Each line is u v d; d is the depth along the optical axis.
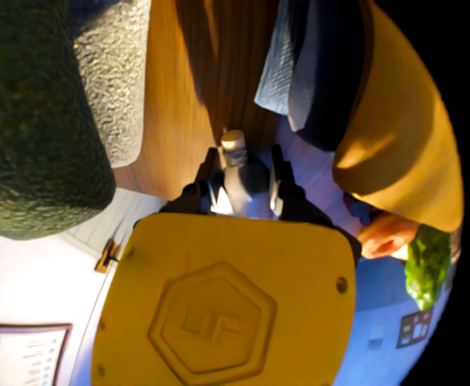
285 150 0.104
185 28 0.055
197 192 0.093
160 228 0.067
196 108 0.100
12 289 0.242
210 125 0.109
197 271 0.051
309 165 0.105
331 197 0.120
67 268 0.475
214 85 0.082
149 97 0.100
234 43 0.057
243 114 0.093
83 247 0.542
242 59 0.063
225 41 0.057
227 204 0.186
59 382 0.316
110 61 0.053
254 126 0.098
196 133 0.118
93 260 0.636
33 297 0.314
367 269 1.479
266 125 0.094
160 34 0.060
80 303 0.560
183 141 0.128
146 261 0.060
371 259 1.453
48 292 0.380
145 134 0.132
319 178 0.110
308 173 0.111
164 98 0.099
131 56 0.057
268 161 0.118
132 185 0.212
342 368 0.861
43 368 0.260
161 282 0.052
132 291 0.054
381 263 1.199
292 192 0.071
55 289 0.414
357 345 0.910
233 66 0.069
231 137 0.089
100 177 0.053
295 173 0.117
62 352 0.385
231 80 0.076
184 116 0.108
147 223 0.072
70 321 0.486
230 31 0.051
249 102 0.085
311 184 0.119
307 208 0.068
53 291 0.404
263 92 0.052
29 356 0.222
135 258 0.063
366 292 1.314
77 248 0.522
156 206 1.358
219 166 0.120
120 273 0.061
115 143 0.091
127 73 0.064
